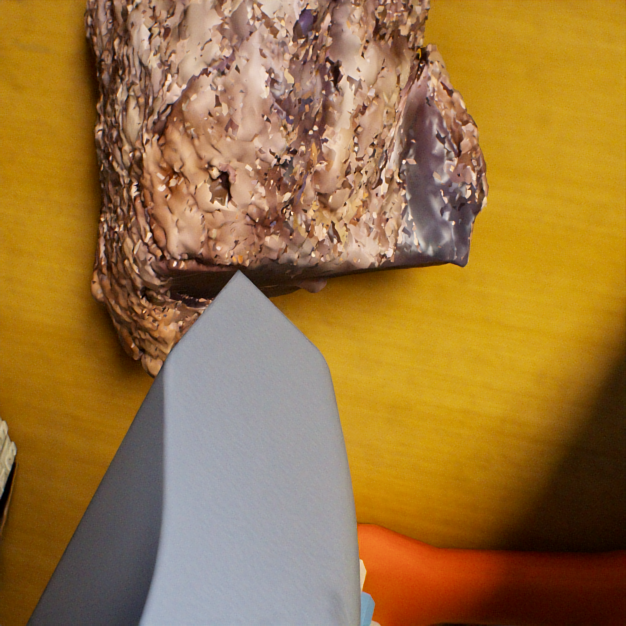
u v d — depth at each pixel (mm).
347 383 279
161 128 194
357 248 208
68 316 295
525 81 224
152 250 204
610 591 272
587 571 276
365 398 280
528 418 269
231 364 110
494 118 230
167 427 96
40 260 287
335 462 111
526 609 283
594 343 252
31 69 257
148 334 235
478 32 221
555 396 263
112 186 220
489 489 284
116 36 206
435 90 214
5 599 374
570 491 277
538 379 262
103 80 215
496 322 257
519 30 219
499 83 226
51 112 261
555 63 220
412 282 258
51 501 338
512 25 218
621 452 266
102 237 235
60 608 109
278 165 191
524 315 254
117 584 93
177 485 91
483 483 284
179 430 96
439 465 285
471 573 286
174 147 193
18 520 348
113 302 236
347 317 268
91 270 284
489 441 276
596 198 233
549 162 232
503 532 291
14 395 318
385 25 199
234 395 106
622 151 225
